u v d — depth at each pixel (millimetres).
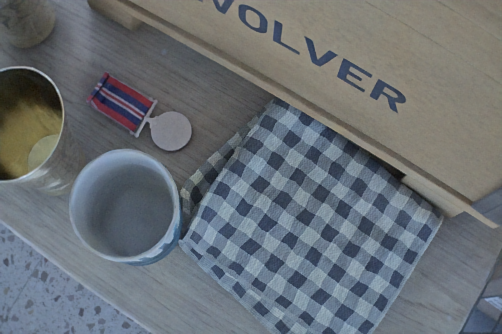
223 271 479
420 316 483
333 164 500
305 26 365
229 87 533
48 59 538
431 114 370
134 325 1089
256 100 530
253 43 433
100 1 517
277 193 493
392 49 330
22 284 1102
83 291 1103
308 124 505
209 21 441
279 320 469
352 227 486
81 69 536
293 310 468
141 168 439
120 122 513
